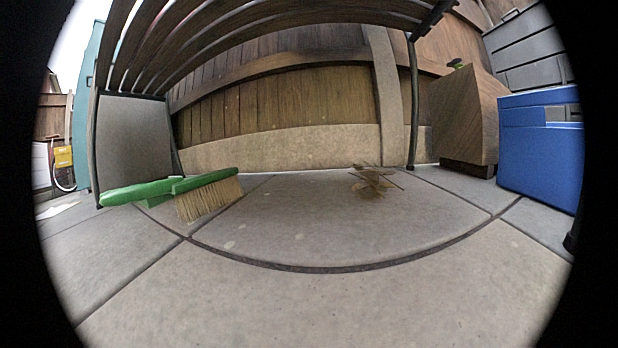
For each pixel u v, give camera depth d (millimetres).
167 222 140
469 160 208
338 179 364
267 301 66
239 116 550
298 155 514
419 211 150
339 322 51
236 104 540
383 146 451
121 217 95
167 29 109
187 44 196
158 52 148
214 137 583
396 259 94
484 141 151
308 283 83
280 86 510
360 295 67
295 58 438
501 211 62
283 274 92
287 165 525
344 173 426
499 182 105
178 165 493
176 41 159
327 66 474
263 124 542
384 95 420
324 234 144
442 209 135
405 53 372
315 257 111
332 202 227
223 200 253
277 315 57
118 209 114
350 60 417
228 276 82
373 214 171
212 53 281
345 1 175
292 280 86
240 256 114
